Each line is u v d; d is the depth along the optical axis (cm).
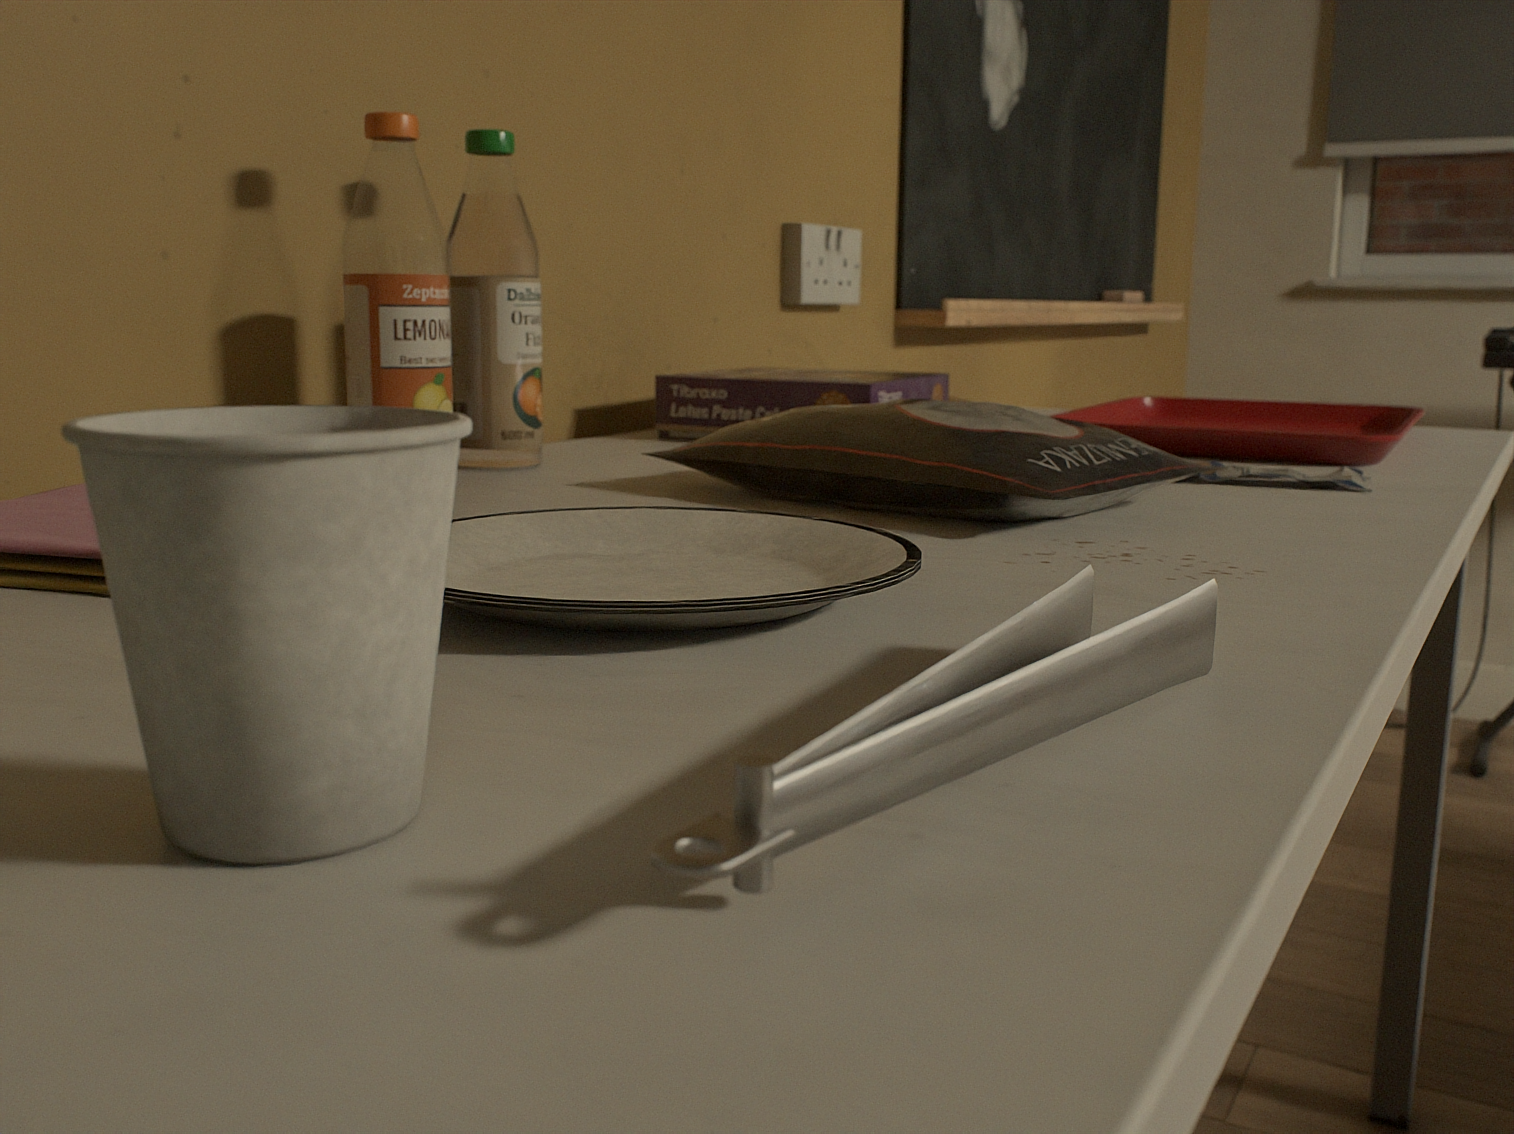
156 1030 23.4
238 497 27.6
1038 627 43.6
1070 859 31.0
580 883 29.5
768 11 148.3
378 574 29.3
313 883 29.3
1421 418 300.9
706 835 27.3
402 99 104.4
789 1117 21.1
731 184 145.3
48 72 80.5
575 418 126.3
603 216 127.0
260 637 28.5
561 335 123.4
